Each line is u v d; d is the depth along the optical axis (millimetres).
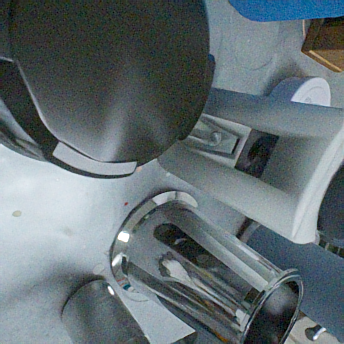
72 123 149
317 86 354
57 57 136
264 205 191
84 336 239
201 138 236
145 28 157
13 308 241
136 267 270
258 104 212
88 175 168
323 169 176
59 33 133
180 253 250
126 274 285
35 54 130
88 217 254
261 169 195
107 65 151
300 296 256
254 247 397
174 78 179
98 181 248
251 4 257
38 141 148
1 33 122
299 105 196
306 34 362
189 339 2180
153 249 262
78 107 148
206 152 230
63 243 247
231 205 218
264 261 244
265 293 208
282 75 361
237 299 220
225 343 226
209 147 229
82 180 238
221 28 277
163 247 259
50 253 243
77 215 246
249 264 235
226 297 223
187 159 245
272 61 340
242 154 207
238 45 298
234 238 265
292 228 180
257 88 340
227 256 241
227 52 291
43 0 126
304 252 366
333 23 353
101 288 270
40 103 137
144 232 272
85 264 269
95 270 278
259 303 207
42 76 134
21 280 236
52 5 129
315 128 179
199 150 235
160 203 293
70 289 268
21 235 223
